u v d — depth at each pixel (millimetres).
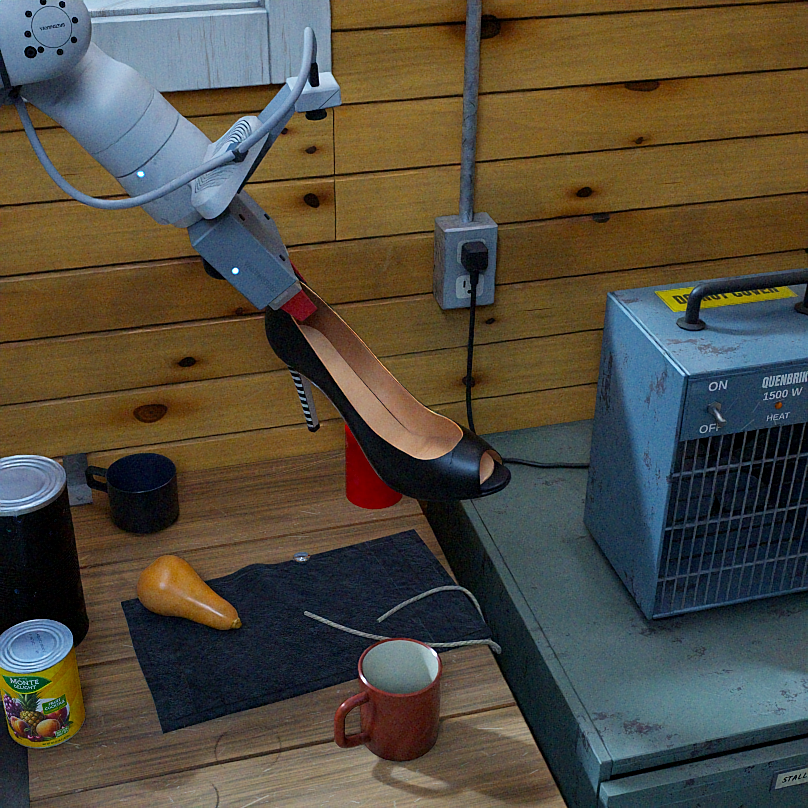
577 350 1746
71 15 867
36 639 1242
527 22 1487
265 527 1565
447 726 1286
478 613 1468
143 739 1267
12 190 1422
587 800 1311
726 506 1516
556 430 1779
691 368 1259
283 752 1254
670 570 1480
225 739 1268
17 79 870
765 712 1321
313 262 1568
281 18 1387
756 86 1611
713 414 1281
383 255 1590
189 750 1255
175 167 951
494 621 1554
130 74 929
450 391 1724
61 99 938
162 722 1281
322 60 1423
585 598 1472
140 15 1357
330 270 1580
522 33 1490
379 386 1105
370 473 1571
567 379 1767
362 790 1214
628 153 1610
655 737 1289
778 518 1568
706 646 1405
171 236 1501
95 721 1287
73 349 1541
